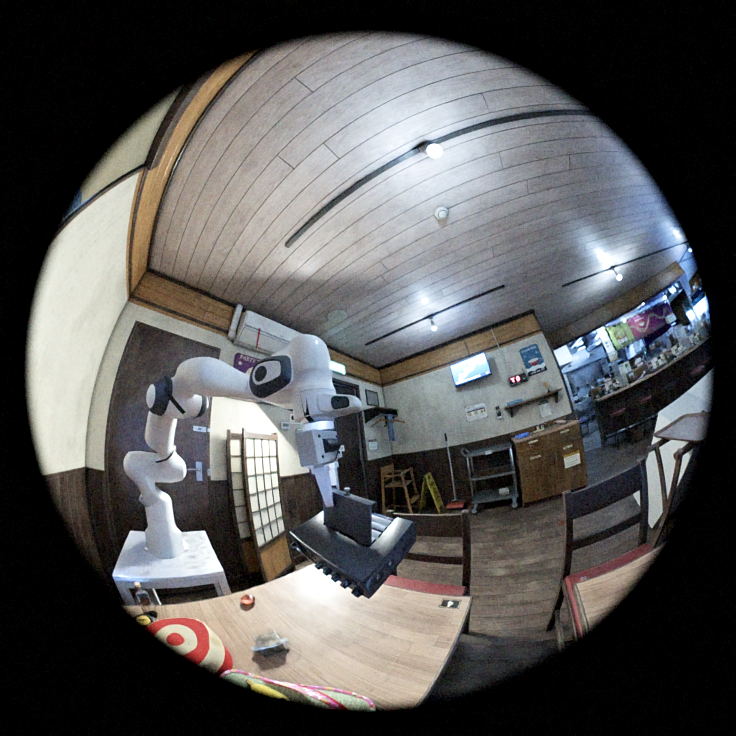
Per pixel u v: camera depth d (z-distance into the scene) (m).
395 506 2.489
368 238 1.194
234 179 0.582
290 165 0.623
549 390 1.754
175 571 0.175
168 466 0.388
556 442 1.399
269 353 1.729
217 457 1.069
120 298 0.546
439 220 1.064
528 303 2.006
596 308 2.009
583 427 3.439
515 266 1.435
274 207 0.841
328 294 1.691
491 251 1.299
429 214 1.021
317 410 0.313
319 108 0.337
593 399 1.962
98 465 0.307
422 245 1.278
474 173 0.692
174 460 0.420
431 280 1.651
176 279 1.037
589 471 1.287
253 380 0.334
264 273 1.315
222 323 1.411
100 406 0.429
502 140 0.425
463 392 2.623
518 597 0.371
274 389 0.332
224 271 1.171
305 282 1.505
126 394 0.619
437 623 0.160
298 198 0.827
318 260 1.318
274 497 1.217
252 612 0.170
